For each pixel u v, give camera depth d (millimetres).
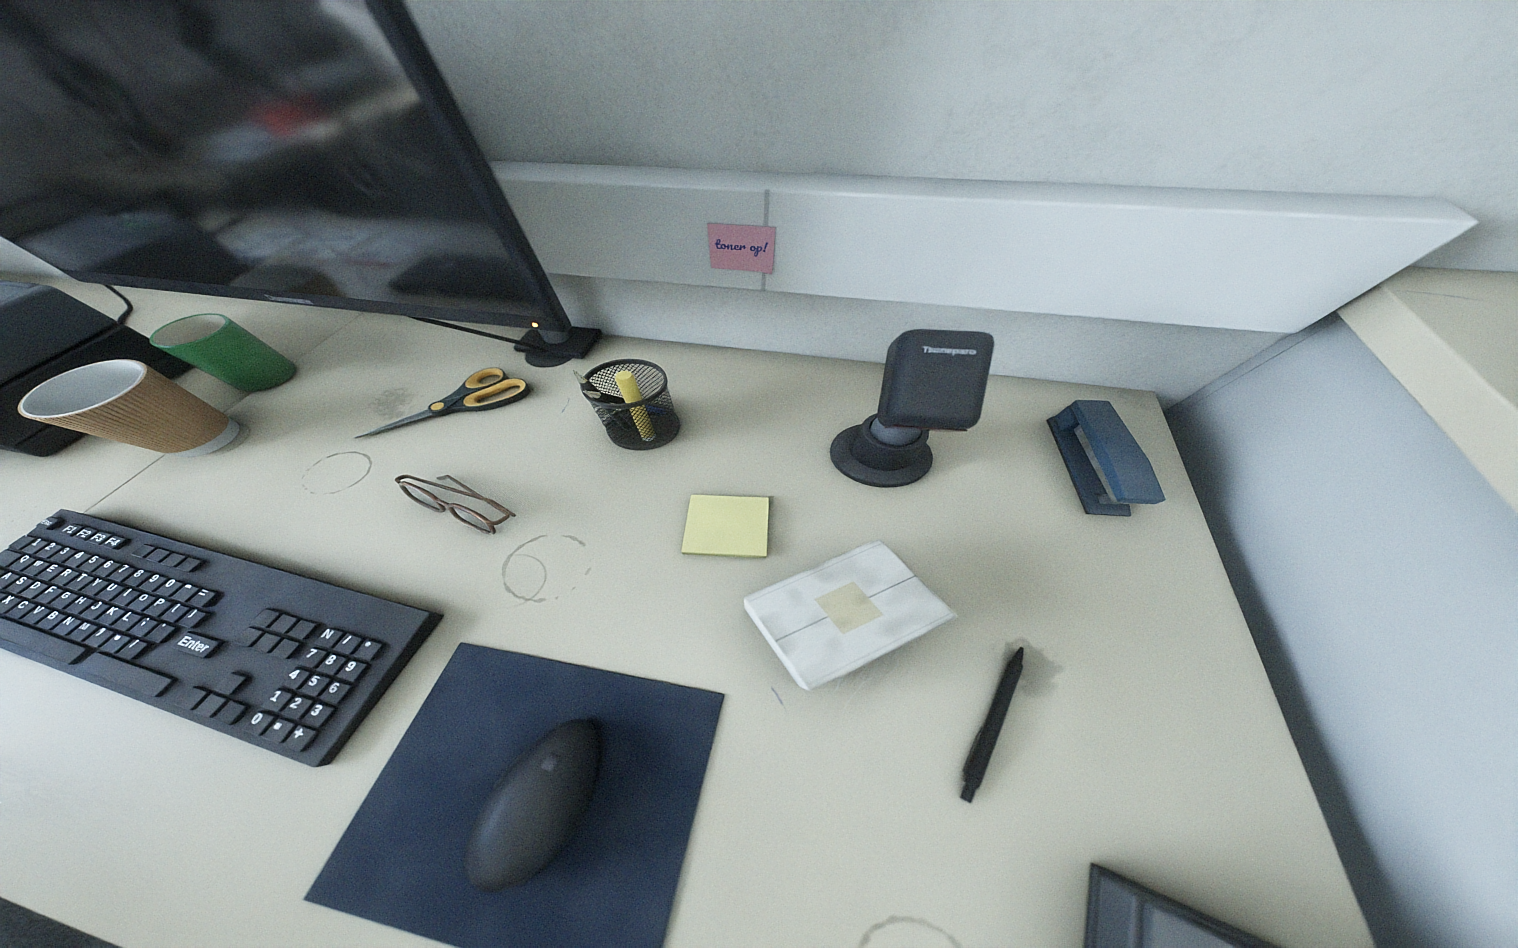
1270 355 424
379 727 326
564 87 347
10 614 373
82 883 278
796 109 329
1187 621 351
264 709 325
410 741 317
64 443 514
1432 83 255
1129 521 408
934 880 265
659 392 408
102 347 523
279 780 308
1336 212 290
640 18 299
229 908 269
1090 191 324
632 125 363
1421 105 264
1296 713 332
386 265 328
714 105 338
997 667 336
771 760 305
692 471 462
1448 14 232
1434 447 297
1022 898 259
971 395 306
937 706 321
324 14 189
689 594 380
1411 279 327
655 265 440
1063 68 280
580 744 295
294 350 621
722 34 298
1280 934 246
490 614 376
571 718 323
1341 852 290
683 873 271
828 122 333
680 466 467
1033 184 335
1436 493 290
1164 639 344
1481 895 235
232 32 202
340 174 262
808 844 277
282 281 374
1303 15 242
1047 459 455
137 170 292
